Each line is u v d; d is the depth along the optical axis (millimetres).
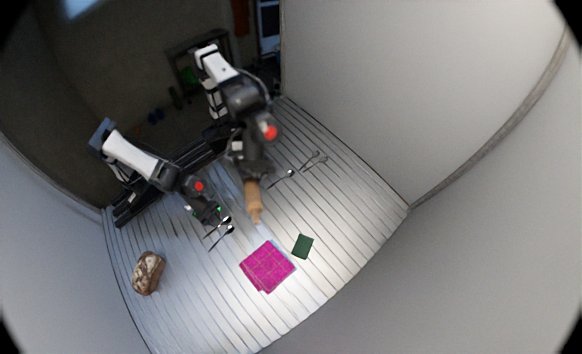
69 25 482
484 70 229
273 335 488
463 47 241
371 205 712
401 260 374
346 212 699
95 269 431
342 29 483
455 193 376
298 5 527
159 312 495
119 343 302
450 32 243
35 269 143
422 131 490
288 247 635
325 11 474
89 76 1090
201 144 852
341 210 703
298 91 902
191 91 2320
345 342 235
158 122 2028
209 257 609
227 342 466
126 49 1250
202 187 494
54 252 259
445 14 220
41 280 150
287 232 661
